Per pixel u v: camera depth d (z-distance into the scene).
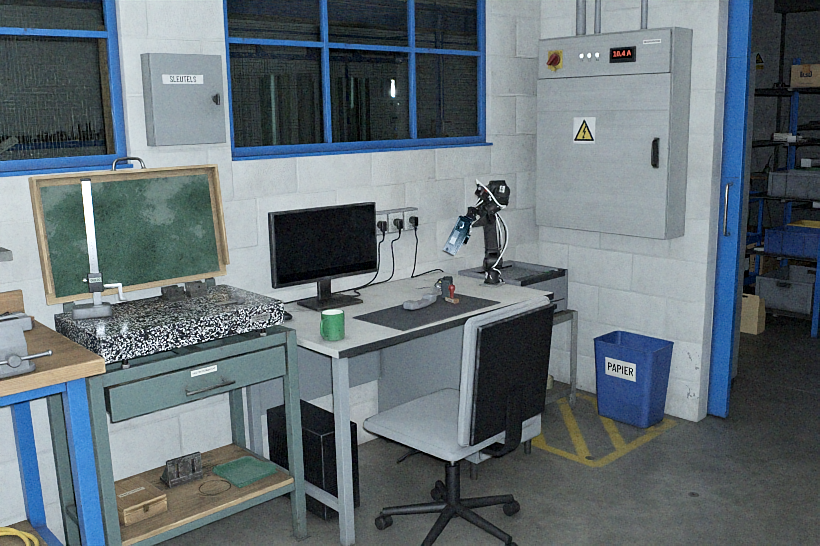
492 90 3.938
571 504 3.034
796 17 10.179
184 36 2.785
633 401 3.749
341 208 3.177
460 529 2.869
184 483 2.723
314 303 3.161
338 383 2.641
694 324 3.737
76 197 2.535
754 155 10.912
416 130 3.667
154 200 2.718
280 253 3.027
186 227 2.802
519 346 2.517
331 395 3.481
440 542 2.783
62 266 2.507
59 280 2.501
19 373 1.895
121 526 2.436
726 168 3.622
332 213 3.153
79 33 2.565
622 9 3.765
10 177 2.446
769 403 4.024
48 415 2.559
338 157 3.333
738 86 3.519
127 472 2.856
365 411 3.635
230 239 3.027
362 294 3.367
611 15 3.813
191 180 2.813
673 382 3.869
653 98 3.513
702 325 3.707
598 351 3.843
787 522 2.845
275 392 3.190
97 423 2.235
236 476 2.762
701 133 3.568
